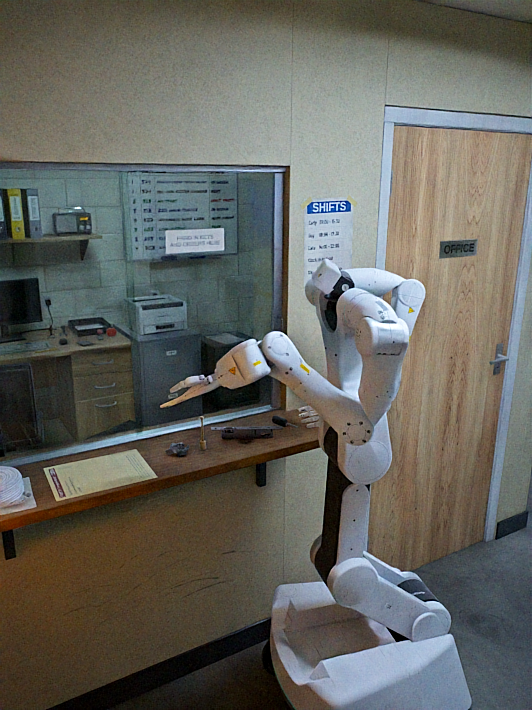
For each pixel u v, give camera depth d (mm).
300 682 1823
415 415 2583
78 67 1554
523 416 2969
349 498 1757
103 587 1986
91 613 1987
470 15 2168
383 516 2643
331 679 1768
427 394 2589
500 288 2659
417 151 2221
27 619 1874
